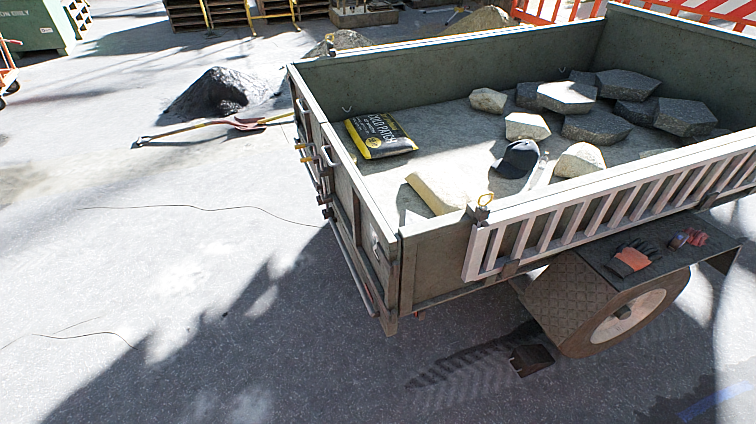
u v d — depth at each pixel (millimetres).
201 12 5985
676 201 1527
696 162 1347
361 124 2276
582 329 1536
